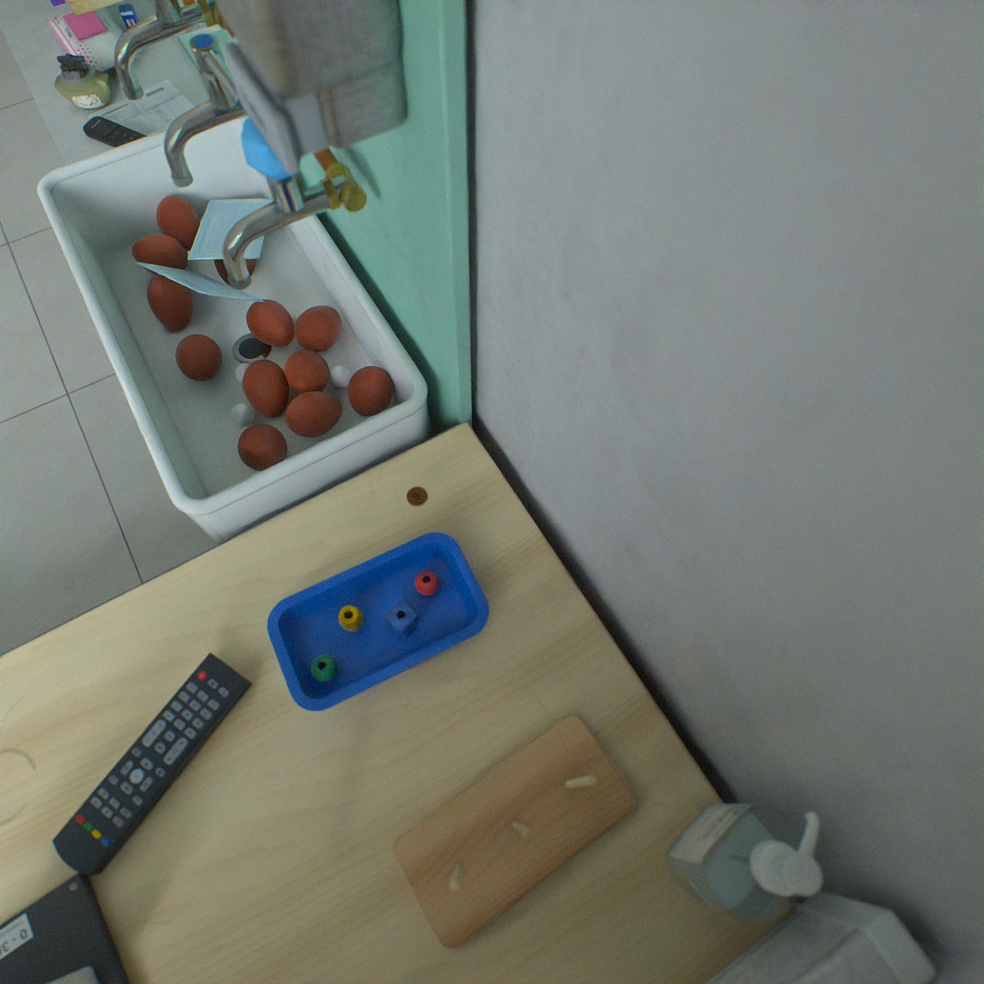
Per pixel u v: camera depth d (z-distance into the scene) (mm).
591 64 334
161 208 984
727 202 298
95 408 1709
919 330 245
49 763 638
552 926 587
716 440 393
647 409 448
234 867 603
